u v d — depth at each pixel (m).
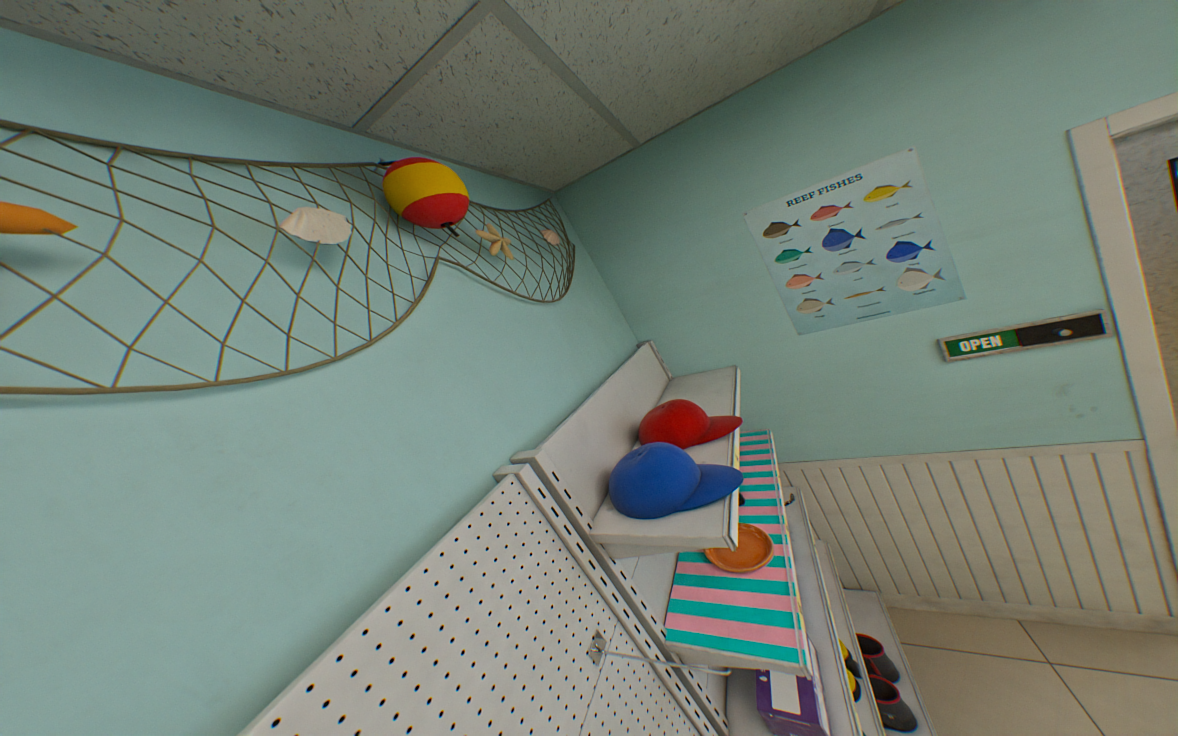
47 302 0.260
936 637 1.370
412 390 0.533
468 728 0.376
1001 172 0.878
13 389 0.252
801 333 1.197
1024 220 0.898
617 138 1.029
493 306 0.767
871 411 1.223
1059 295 0.932
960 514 1.260
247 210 0.443
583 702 0.504
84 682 0.244
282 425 0.389
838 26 0.833
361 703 0.315
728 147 1.058
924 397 1.146
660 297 1.326
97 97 0.368
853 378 1.200
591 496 0.704
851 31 0.871
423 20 0.469
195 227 0.393
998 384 1.060
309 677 0.296
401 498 0.460
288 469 0.378
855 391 1.215
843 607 1.200
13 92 0.322
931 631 1.394
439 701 0.364
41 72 0.342
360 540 0.406
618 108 0.863
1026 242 0.913
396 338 0.544
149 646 0.270
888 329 1.104
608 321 1.263
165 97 0.418
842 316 1.133
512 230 0.958
